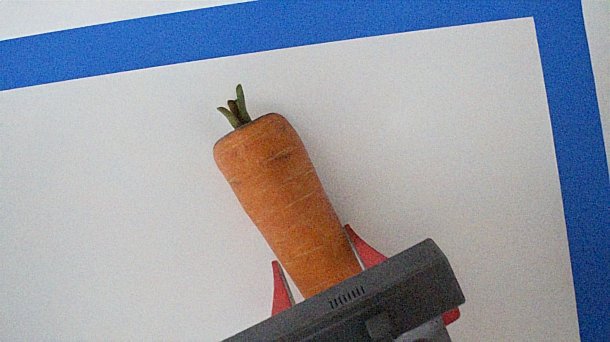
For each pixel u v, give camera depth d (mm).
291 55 574
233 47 574
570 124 571
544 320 566
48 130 573
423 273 365
